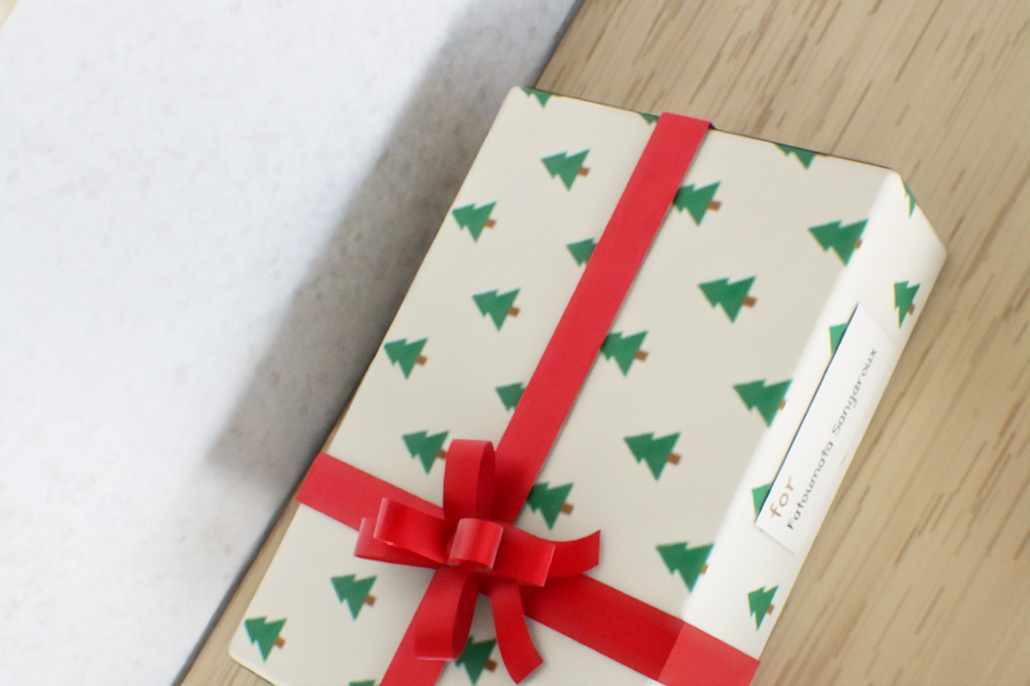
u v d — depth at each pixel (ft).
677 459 1.214
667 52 1.577
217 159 1.406
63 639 1.500
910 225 1.248
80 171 1.305
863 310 1.224
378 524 1.253
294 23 1.408
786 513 1.233
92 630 1.523
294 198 1.492
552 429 1.283
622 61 1.604
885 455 1.301
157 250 1.397
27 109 1.246
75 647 1.516
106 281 1.369
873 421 1.317
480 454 1.264
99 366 1.401
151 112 1.333
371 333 1.647
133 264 1.383
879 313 1.256
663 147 1.325
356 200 1.554
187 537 1.568
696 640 1.184
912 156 1.387
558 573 1.223
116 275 1.375
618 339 1.284
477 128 1.641
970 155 1.357
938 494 1.265
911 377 1.313
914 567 1.254
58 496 1.426
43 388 1.365
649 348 1.264
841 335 1.215
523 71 1.659
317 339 1.591
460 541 1.207
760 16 1.531
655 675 1.158
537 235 1.368
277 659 1.356
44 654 1.490
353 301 1.608
